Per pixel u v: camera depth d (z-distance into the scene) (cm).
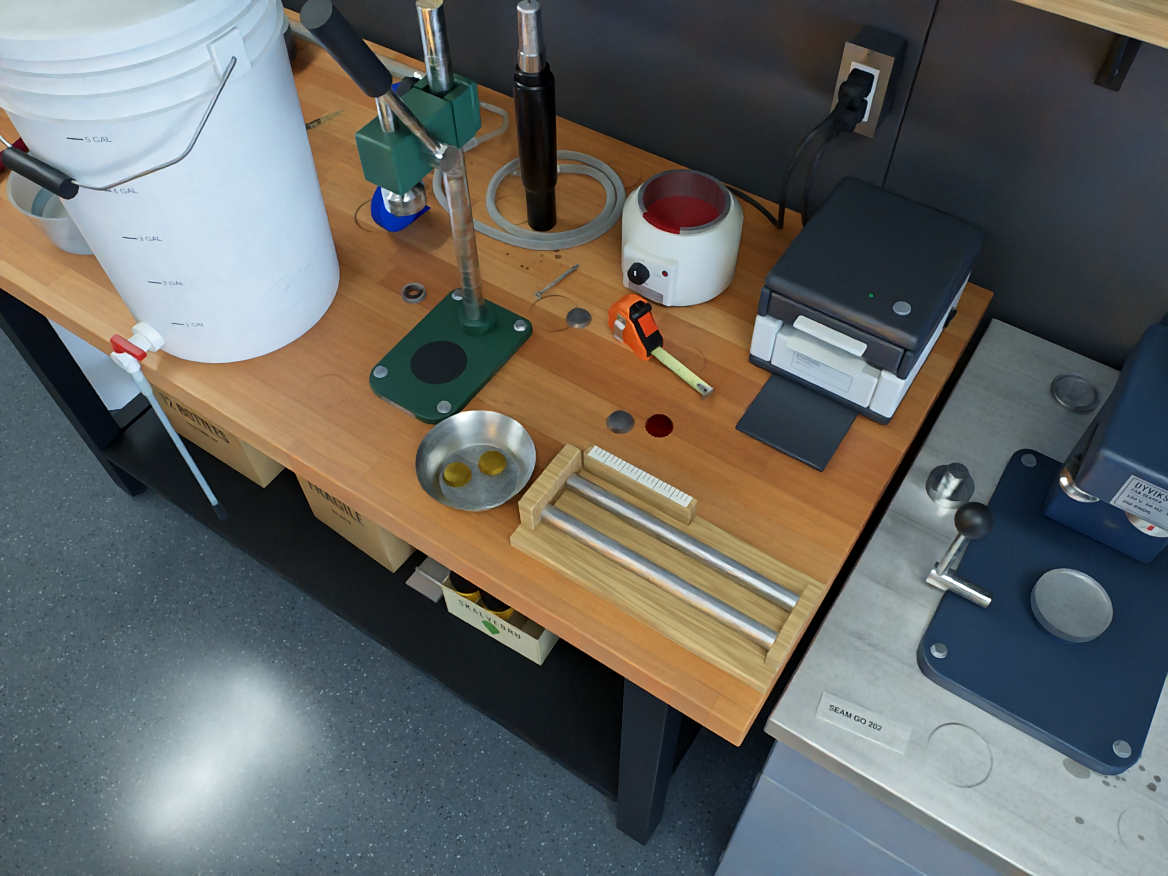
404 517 103.7
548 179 122.4
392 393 112.2
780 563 98.0
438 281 124.6
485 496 104.9
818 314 103.1
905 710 94.7
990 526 84.6
